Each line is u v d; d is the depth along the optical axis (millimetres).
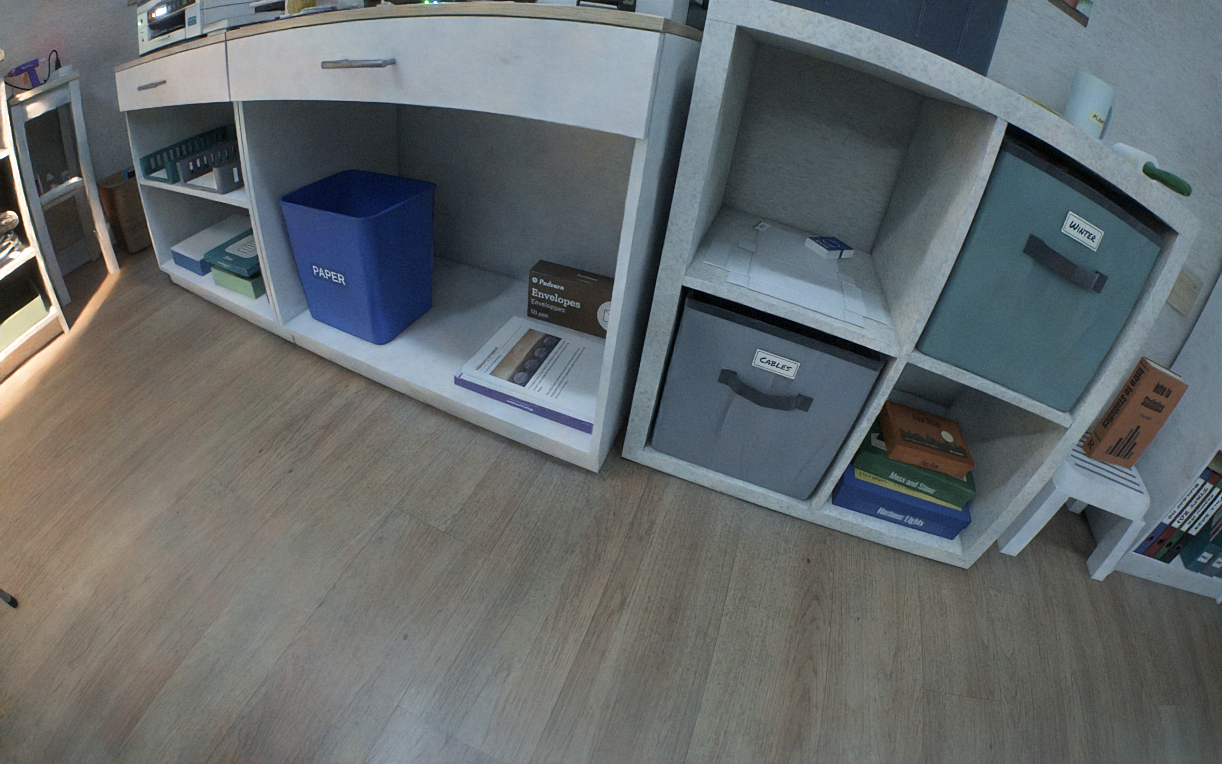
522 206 1143
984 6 385
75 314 976
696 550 792
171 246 1140
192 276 1090
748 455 835
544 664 608
